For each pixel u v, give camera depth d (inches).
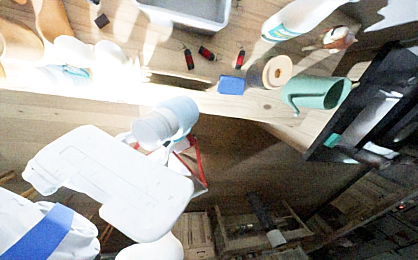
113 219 3.40
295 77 16.01
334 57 15.92
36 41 10.23
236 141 64.19
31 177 4.35
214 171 74.49
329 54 15.61
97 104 43.86
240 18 12.29
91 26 10.85
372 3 11.31
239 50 13.95
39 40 10.46
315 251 143.76
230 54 14.06
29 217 2.91
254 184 89.95
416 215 80.58
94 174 4.61
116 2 10.27
